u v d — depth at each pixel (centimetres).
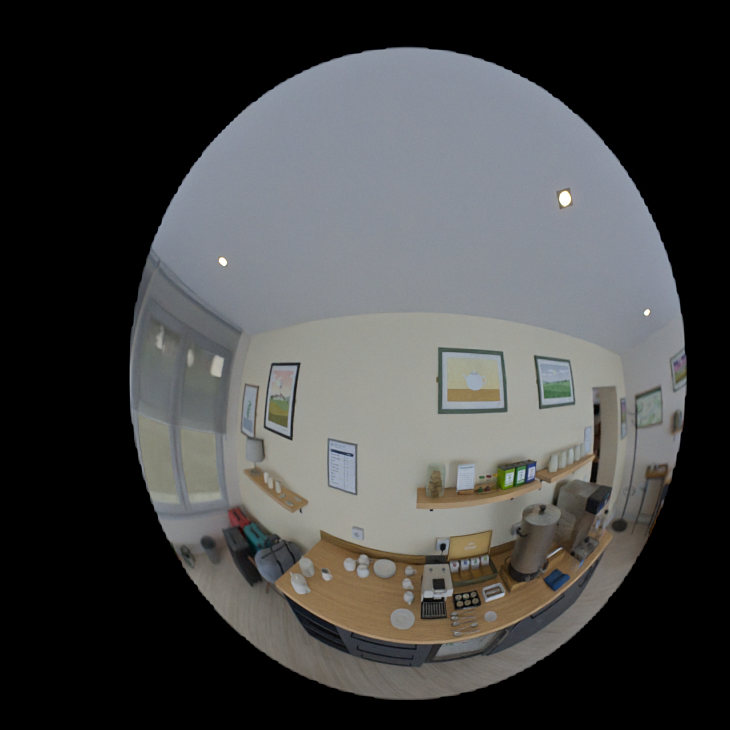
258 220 28.0
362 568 53.3
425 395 95.6
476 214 40.3
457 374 95.5
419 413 93.4
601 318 53.2
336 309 105.5
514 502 71.8
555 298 64.9
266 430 98.7
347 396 99.5
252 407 104.4
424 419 92.4
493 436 85.5
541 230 33.8
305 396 102.3
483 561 55.3
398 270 74.4
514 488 62.2
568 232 25.8
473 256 60.2
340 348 108.2
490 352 95.9
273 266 56.4
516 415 86.5
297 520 78.2
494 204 33.8
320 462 90.3
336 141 14.3
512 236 43.5
